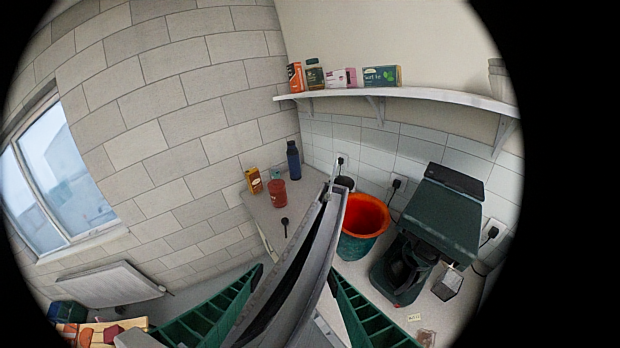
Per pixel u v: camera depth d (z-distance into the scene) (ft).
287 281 0.507
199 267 3.878
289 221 2.433
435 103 0.958
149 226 2.856
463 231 0.391
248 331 0.315
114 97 1.837
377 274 1.125
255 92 2.971
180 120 2.542
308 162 3.944
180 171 2.843
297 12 2.032
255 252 4.651
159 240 3.064
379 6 0.925
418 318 0.546
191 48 2.156
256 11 2.303
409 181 1.567
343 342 0.721
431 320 0.435
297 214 2.532
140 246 2.869
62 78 1.108
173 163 2.732
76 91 1.384
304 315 0.215
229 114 2.908
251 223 4.108
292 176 3.466
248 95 2.934
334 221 0.408
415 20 0.688
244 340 0.306
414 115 1.262
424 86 1.004
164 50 1.964
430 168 0.934
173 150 2.657
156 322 2.636
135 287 2.758
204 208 3.339
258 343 2.229
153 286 3.122
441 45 0.599
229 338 0.186
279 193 2.621
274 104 3.240
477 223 0.343
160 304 3.262
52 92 1.166
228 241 3.985
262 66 2.829
